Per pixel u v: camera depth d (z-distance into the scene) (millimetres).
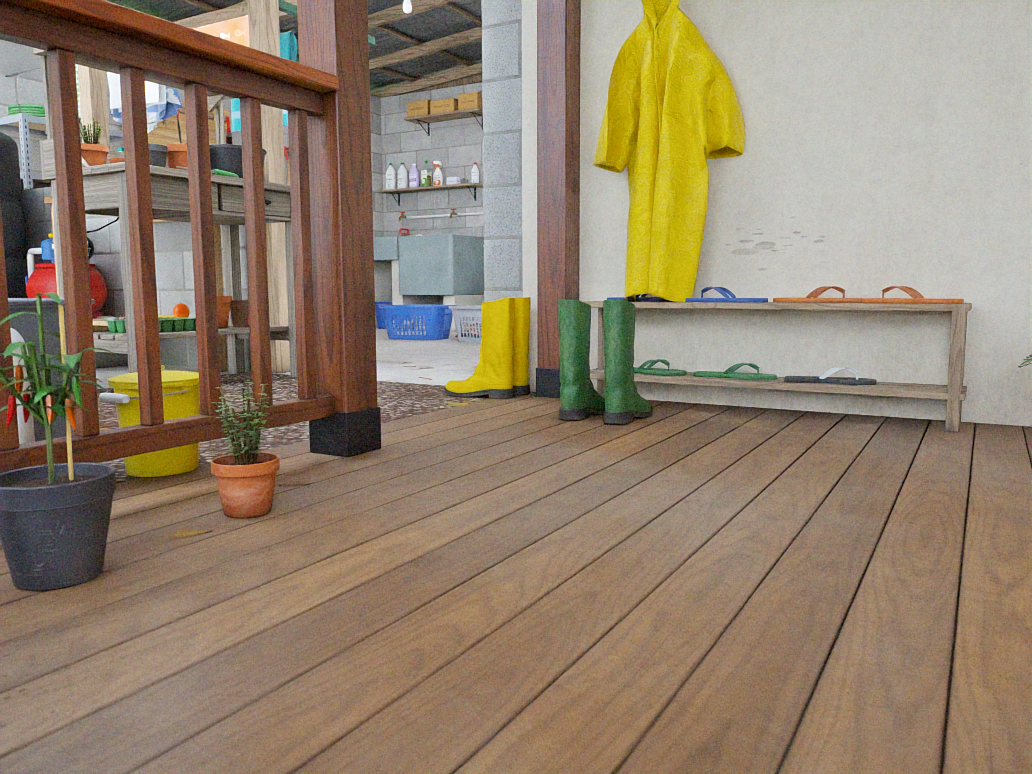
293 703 806
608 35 2883
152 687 840
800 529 1379
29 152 5061
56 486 1077
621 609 1037
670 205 2631
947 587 1108
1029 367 2348
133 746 732
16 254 4471
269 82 1746
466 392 3031
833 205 2568
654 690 829
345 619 1010
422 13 6659
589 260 3011
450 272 7499
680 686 842
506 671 872
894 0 2423
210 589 1112
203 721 773
